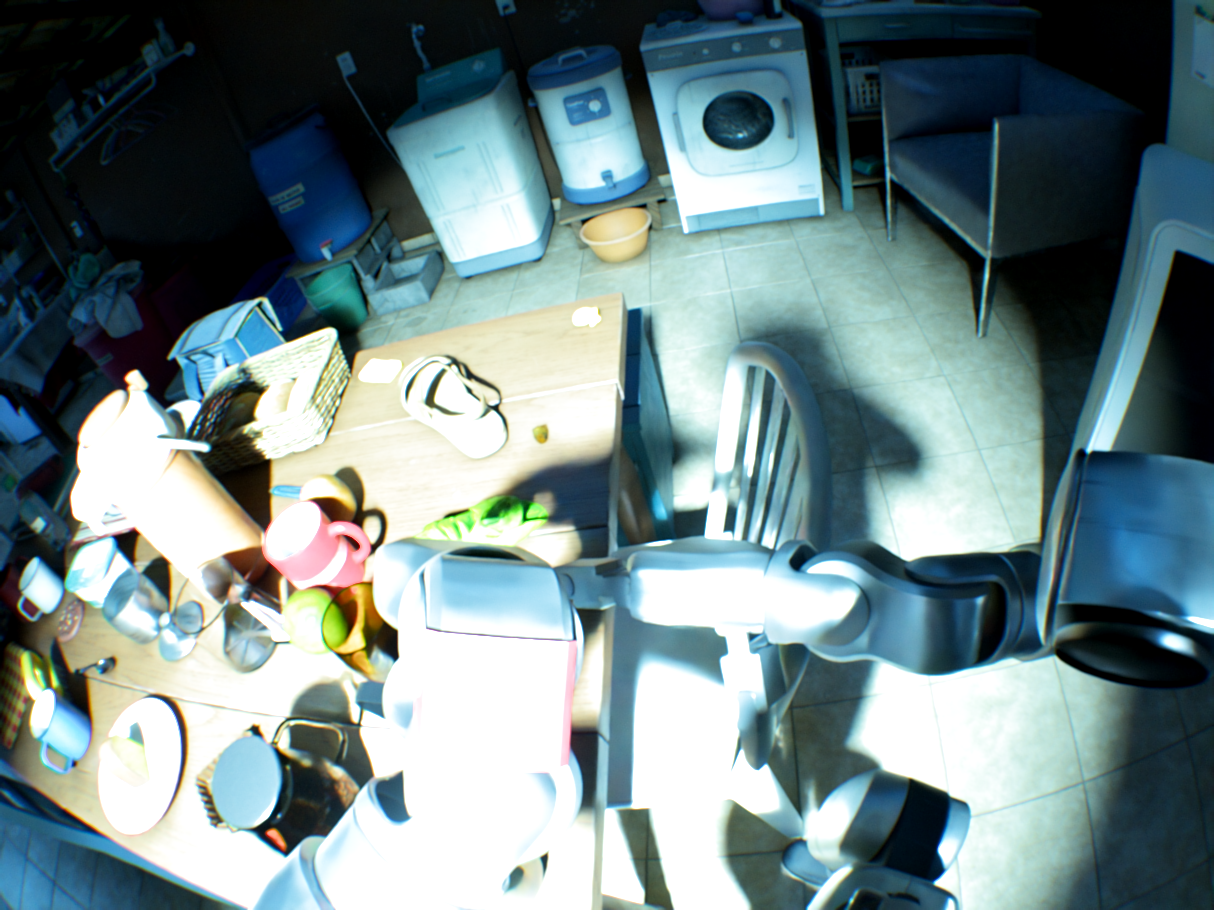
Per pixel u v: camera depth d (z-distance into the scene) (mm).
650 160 2862
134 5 1992
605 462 684
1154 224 621
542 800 167
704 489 1617
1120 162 1289
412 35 2297
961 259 2029
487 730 162
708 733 777
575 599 376
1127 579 118
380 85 2548
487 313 2511
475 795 159
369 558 671
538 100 2312
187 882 840
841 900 339
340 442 839
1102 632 124
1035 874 763
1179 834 661
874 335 1858
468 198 2437
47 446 3351
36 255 3012
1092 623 129
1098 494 144
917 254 2105
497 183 2389
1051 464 1362
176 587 720
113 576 717
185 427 1012
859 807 434
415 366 818
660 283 2340
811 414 511
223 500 644
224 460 840
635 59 2490
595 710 491
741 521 813
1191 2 665
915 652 256
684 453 1719
